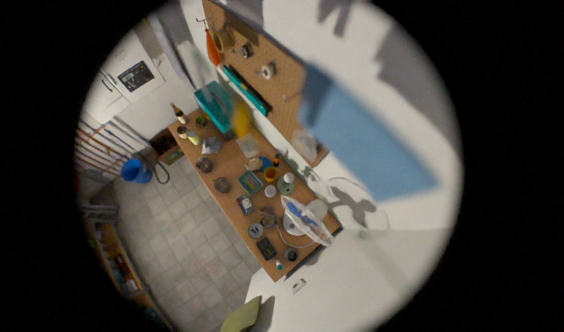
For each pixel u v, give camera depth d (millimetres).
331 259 802
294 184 1135
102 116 1048
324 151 672
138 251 1750
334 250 873
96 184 1864
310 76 267
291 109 683
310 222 732
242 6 533
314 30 390
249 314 702
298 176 1168
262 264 990
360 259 616
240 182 1144
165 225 1854
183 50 1426
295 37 454
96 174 1763
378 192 295
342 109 256
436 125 290
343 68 398
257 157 1184
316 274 769
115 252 1615
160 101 1689
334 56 396
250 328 607
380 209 621
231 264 1741
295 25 424
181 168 2076
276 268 984
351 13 290
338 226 1065
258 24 538
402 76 294
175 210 1912
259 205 1102
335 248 887
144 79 1078
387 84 332
